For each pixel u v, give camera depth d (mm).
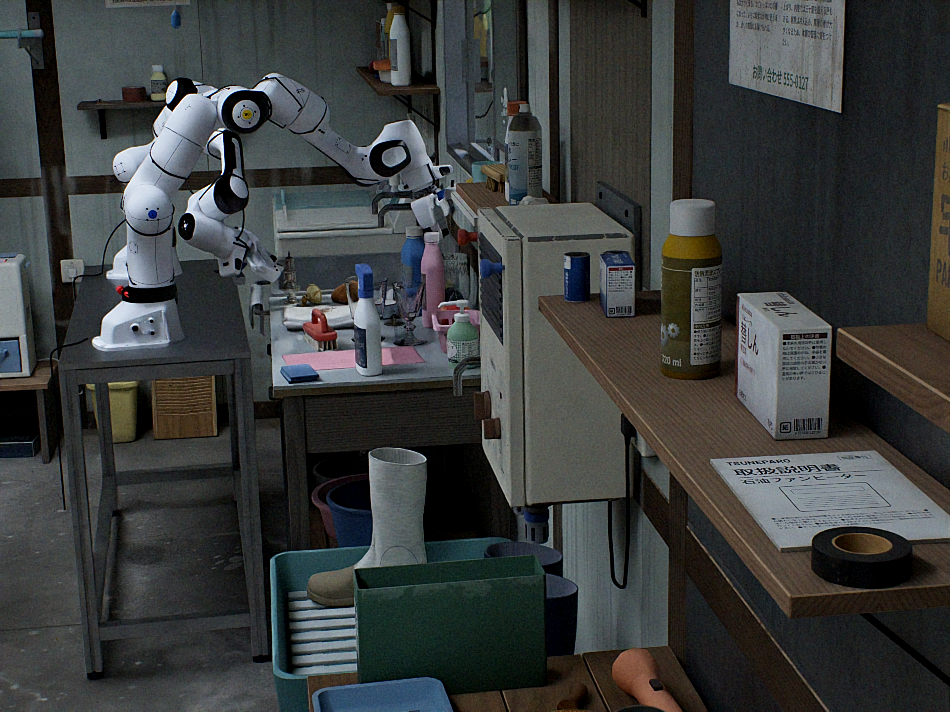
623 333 1815
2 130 5636
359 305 3548
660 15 2122
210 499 5148
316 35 5705
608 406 2324
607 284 1882
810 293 1591
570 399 2313
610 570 2651
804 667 1681
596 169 2572
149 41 5630
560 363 2297
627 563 2336
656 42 2151
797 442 1404
